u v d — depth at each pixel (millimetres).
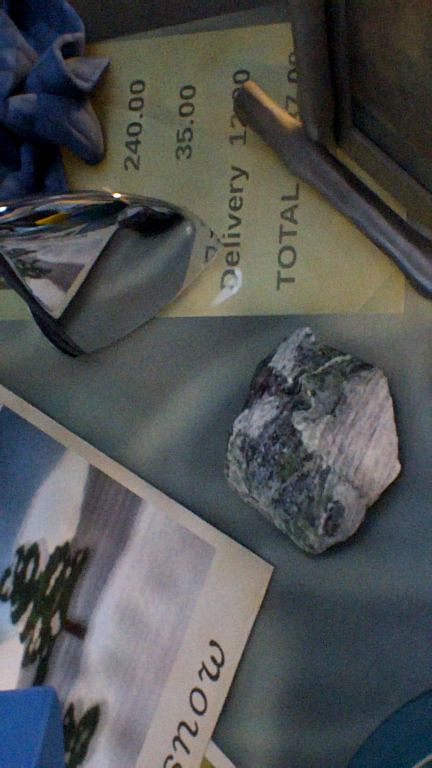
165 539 311
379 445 277
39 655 319
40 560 324
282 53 332
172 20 349
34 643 320
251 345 321
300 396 283
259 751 301
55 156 343
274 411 285
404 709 246
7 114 306
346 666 296
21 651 321
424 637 290
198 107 339
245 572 300
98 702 309
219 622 301
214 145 335
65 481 325
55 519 324
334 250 316
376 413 279
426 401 300
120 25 356
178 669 303
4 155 316
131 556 313
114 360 336
